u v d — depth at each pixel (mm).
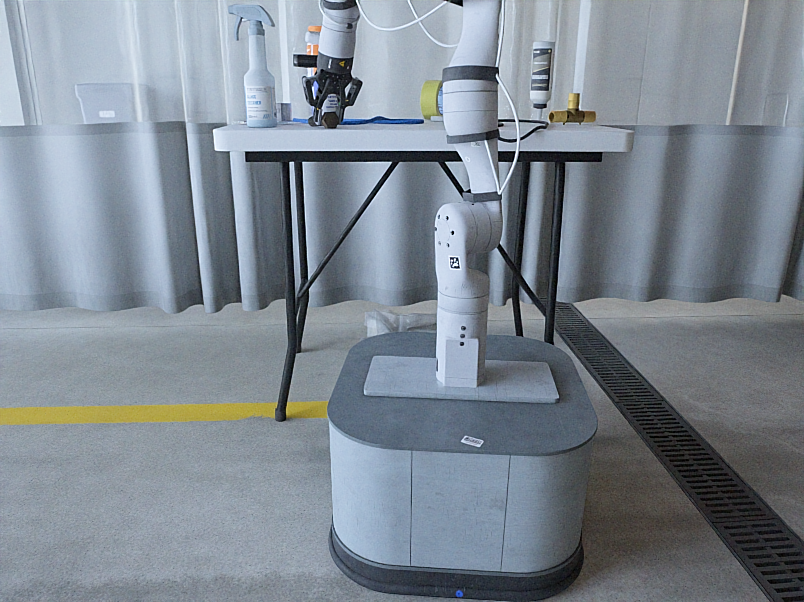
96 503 1236
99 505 1230
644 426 1546
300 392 1708
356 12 1182
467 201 1036
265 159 1350
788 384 1766
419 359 1201
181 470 1351
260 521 1193
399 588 1007
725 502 1254
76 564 1073
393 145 1303
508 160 1388
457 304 1041
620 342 2063
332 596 1016
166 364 1873
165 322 2211
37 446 1431
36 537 1136
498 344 1299
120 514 1205
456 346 1065
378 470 948
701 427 1538
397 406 1042
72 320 2222
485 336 1086
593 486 1307
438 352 1101
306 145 1290
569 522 987
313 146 1292
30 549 1105
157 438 1474
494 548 976
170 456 1402
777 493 1279
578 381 1135
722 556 1103
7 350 1959
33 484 1291
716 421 1566
